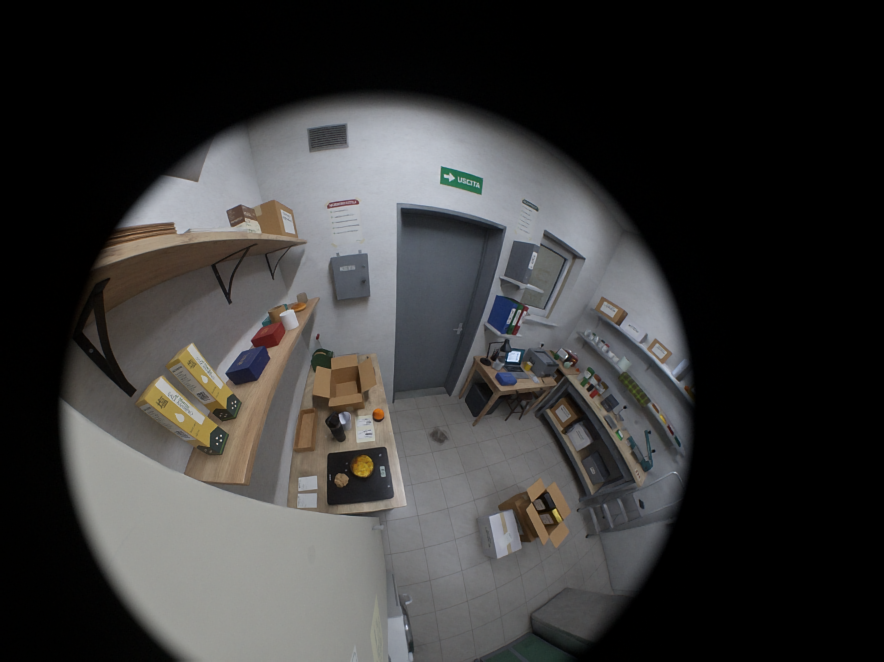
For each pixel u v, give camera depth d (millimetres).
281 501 727
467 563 1081
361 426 1061
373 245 827
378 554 605
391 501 777
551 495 933
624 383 691
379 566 543
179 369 206
